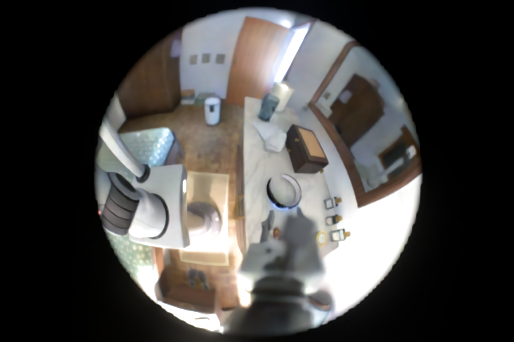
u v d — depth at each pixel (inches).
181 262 26.23
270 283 2.41
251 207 14.62
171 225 9.38
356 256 10.09
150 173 10.97
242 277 3.05
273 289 2.09
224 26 20.06
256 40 33.56
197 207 39.04
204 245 33.87
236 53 42.16
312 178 20.80
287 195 17.17
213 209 40.92
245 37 30.52
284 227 2.51
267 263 3.41
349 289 6.52
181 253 28.33
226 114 75.35
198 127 61.53
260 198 15.64
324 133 23.30
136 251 8.75
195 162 50.09
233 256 35.28
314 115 26.32
